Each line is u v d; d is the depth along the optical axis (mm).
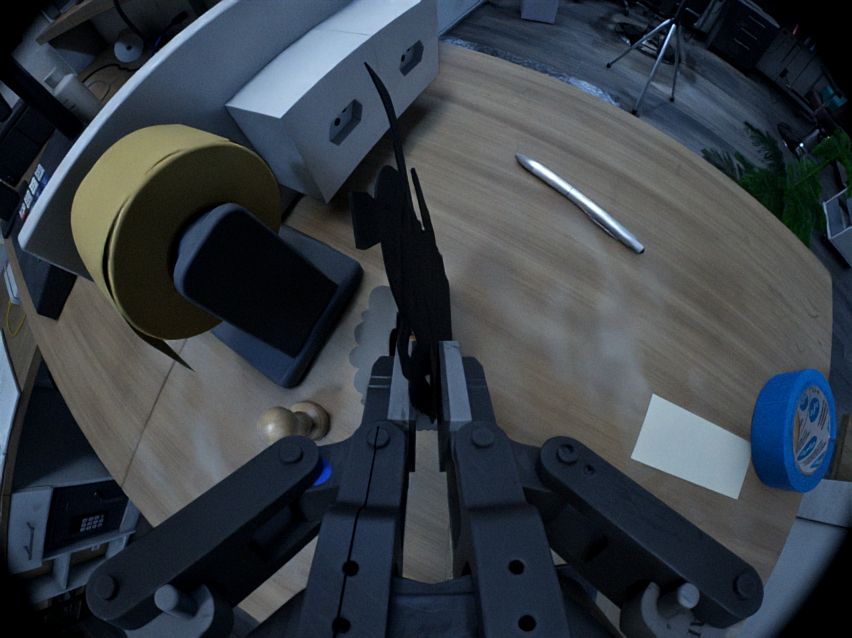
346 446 71
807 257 221
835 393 881
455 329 232
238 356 237
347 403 223
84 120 329
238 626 875
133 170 79
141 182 77
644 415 205
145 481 214
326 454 69
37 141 383
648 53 1522
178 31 419
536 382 218
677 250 235
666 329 219
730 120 1367
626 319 224
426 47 218
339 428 219
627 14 1673
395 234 71
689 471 188
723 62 1563
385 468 61
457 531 66
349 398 224
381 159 274
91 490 737
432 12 192
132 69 399
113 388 238
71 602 509
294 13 151
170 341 245
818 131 1045
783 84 1391
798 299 211
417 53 221
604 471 57
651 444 198
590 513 51
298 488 58
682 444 194
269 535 62
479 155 269
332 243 256
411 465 83
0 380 420
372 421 72
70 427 813
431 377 111
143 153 84
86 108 317
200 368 237
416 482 207
